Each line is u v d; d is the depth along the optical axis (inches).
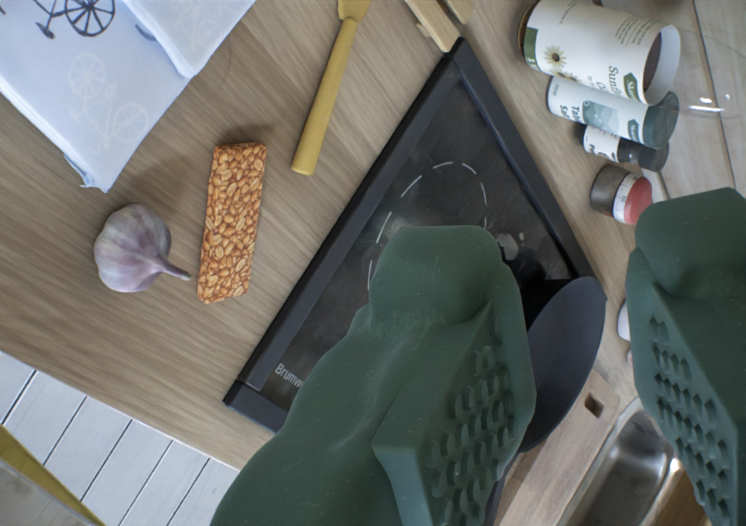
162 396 28.21
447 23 31.07
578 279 42.97
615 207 44.56
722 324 4.06
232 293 28.13
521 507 51.30
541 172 40.97
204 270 27.25
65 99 21.50
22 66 20.40
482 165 36.84
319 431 4.20
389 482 3.93
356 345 4.73
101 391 26.26
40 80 20.86
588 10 33.48
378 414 4.11
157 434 72.93
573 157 42.78
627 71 32.15
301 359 32.51
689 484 81.66
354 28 28.04
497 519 50.00
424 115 32.29
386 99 31.24
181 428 29.35
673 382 4.41
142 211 23.89
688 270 4.26
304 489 3.81
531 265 42.99
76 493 68.40
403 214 34.01
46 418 63.82
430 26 30.49
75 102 21.76
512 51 35.91
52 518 27.78
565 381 48.15
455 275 4.56
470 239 4.76
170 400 28.54
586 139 41.48
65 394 64.43
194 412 29.56
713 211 4.39
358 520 3.72
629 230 50.83
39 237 22.90
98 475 69.53
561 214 42.75
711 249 4.26
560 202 43.34
